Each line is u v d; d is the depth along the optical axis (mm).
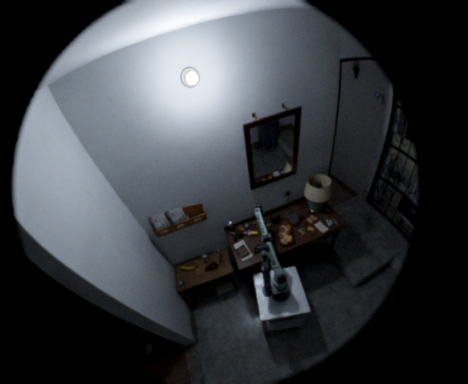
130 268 1152
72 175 898
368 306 1541
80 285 754
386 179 2016
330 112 1383
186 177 1404
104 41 571
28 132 641
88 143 1078
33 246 566
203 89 1077
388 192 2164
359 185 2534
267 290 1209
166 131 1168
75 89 891
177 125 1164
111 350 1782
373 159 2068
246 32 944
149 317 1124
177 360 1636
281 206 1849
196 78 927
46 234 618
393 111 1511
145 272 1333
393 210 2092
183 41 905
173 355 1682
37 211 608
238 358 1552
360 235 2005
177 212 1563
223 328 1808
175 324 1458
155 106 1065
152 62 928
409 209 1623
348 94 2159
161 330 1300
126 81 947
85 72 860
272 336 1637
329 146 1586
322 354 1362
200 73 1021
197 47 938
